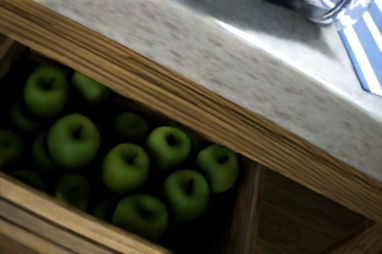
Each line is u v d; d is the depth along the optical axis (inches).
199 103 11.39
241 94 8.84
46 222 22.70
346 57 9.26
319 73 8.35
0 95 28.46
